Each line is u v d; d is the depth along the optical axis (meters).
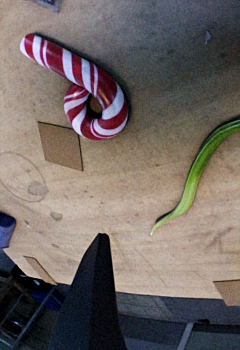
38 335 2.959
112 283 0.062
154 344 2.244
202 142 0.178
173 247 0.256
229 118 0.159
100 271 0.064
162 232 0.249
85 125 0.193
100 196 0.255
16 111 0.234
